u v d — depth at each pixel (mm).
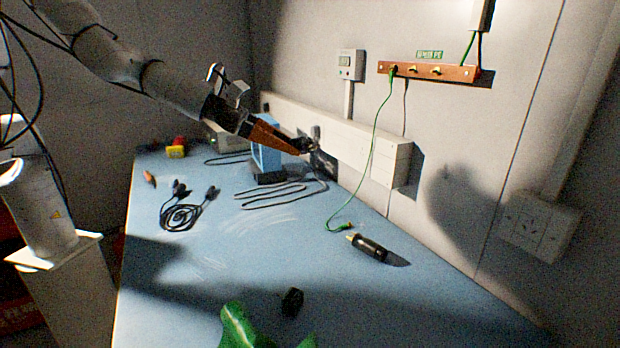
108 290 792
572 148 396
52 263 656
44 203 640
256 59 1550
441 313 508
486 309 517
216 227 743
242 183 990
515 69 454
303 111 1037
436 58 574
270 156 952
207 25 1449
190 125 1587
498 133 496
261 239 699
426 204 673
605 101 369
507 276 531
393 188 695
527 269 496
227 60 1555
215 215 796
